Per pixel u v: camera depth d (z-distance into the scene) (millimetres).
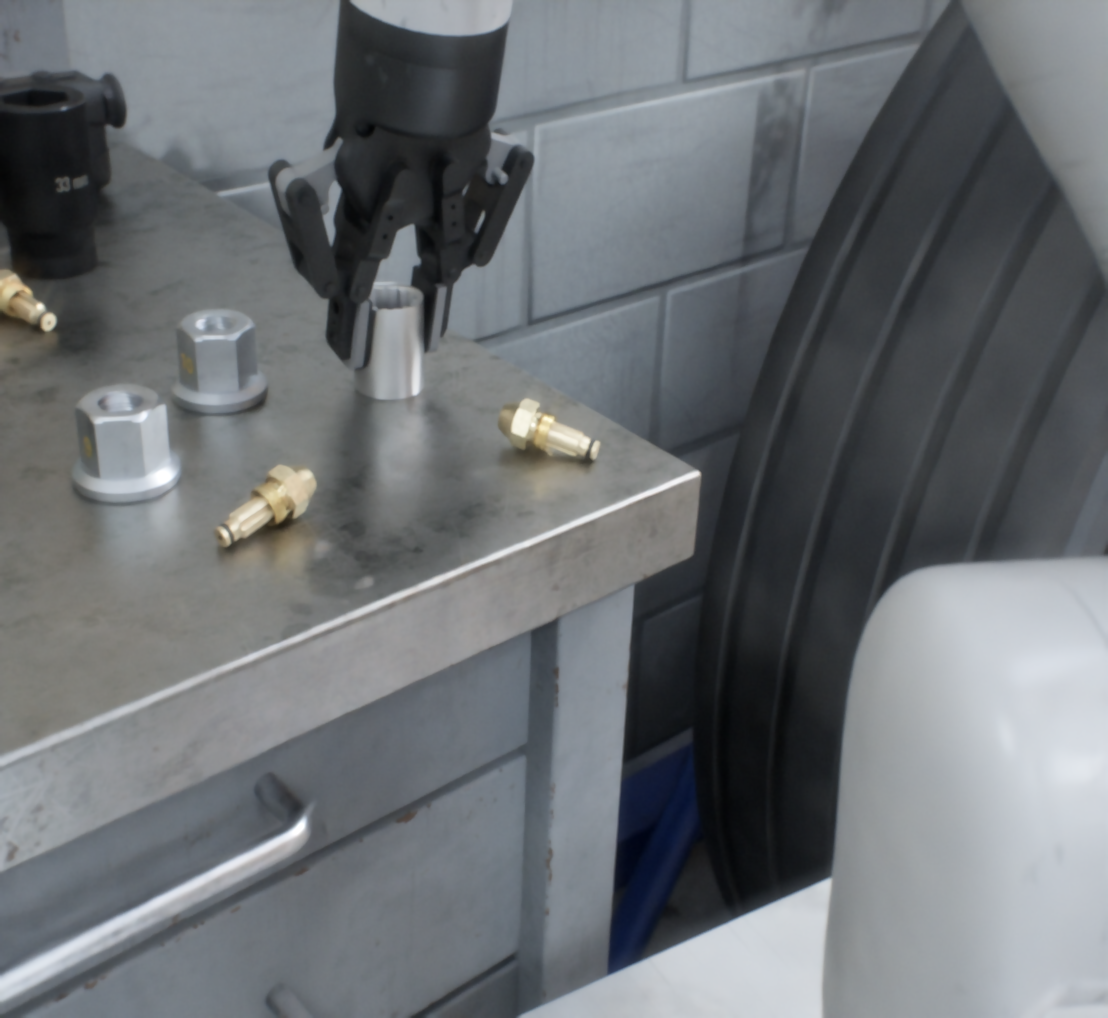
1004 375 872
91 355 799
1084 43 312
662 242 1680
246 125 1296
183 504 673
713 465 1888
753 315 1830
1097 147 325
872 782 346
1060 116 328
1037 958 311
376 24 650
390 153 697
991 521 874
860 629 937
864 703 351
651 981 686
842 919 380
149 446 673
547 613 681
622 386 1726
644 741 2009
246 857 626
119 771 557
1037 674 312
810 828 1017
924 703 322
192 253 928
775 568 983
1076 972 316
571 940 835
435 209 731
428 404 767
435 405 766
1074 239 864
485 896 805
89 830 559
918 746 323
